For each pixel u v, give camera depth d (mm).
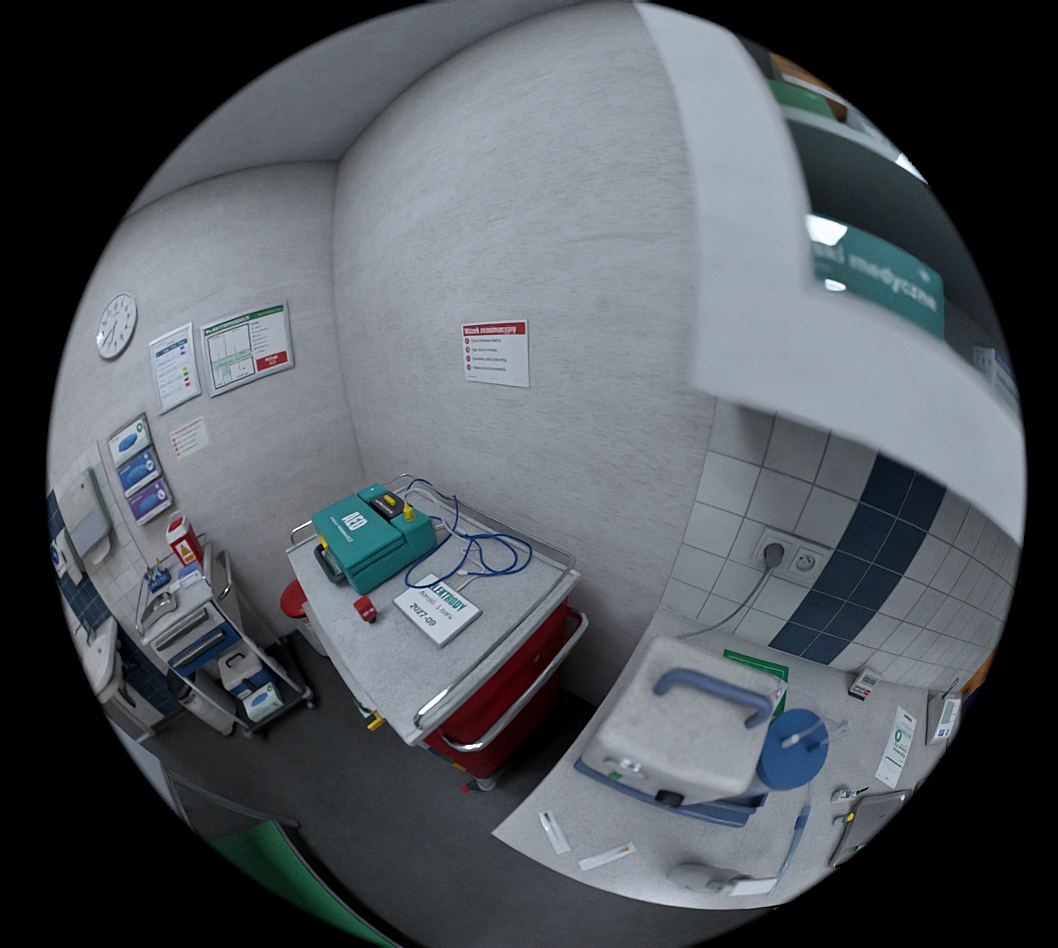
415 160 504
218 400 786
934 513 177
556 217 427
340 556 564
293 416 1137
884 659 268
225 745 509
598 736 250
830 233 94
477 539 780
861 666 318
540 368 605
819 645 400
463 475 935
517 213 462
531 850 209
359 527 656
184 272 385
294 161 496
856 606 327
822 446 323
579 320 507
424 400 909
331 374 1238
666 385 465
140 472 445
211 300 582
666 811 247
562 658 526
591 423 587
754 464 413
